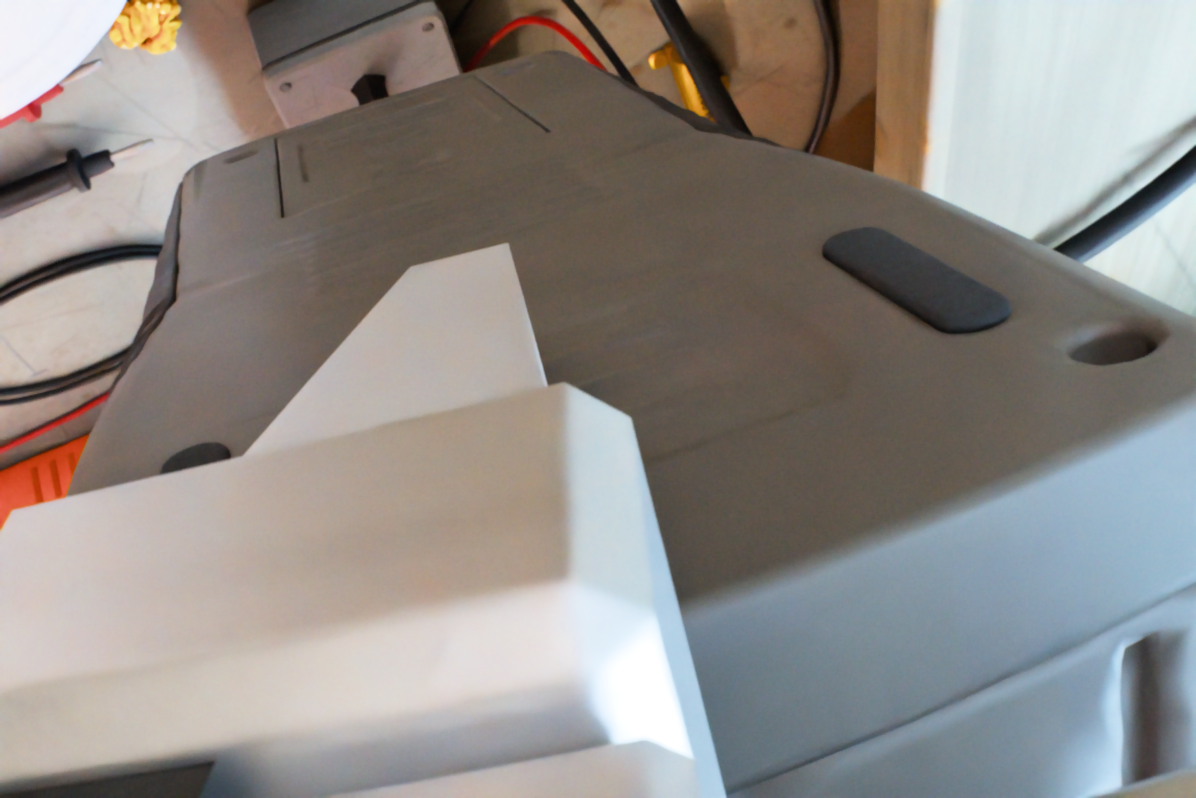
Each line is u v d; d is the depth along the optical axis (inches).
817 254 3.88
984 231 3.71
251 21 20.69
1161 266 11.28
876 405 2.92
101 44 20.17
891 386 2.98
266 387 4.05
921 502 2.51
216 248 6.12
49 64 14.91
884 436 2.78
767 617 2.42
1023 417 2.70
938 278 3.40
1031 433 2.63
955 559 2.48
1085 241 9.81
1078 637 2.60
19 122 20.74
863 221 4.03
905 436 2.76
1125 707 2.77
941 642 2.51
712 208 4.55
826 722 2.49
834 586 2.44
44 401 26.77
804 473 2.73
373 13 20.28
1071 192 9.61
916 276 3.45
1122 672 2.72
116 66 20.64
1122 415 2.59
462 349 2.44
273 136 8.60
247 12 20.81
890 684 2.50
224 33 20.98
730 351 3.43
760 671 2.44
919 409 2.85
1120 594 2.60
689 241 4.28
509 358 2.32
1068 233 10.12
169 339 4.89
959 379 2.93
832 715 2.49
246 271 5.56
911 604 2.48
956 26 7.53
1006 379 2.87
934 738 2.57
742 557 2.50
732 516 2.65
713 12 24.75
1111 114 8.92
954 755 2.60
